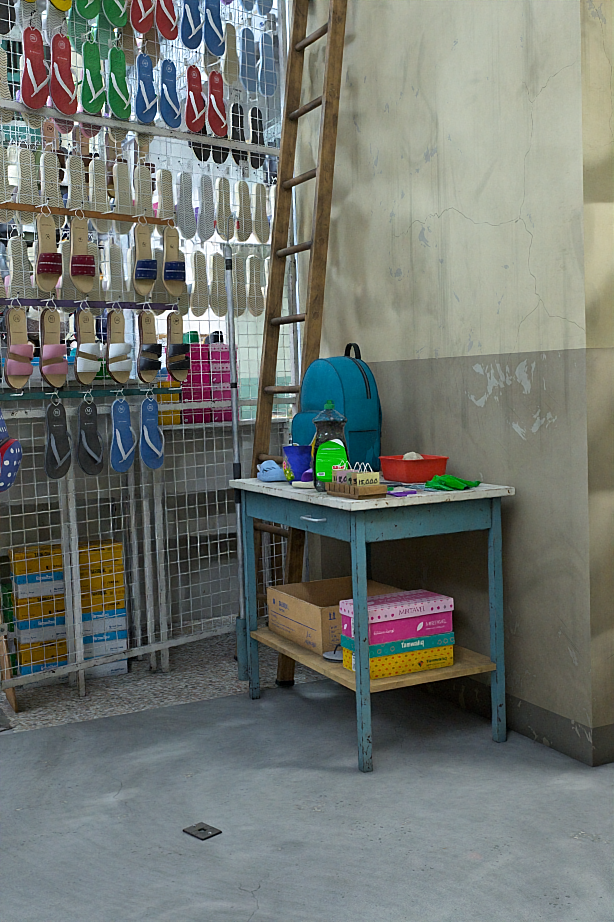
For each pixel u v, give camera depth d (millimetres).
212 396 4059
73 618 3920
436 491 3015
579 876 2273
